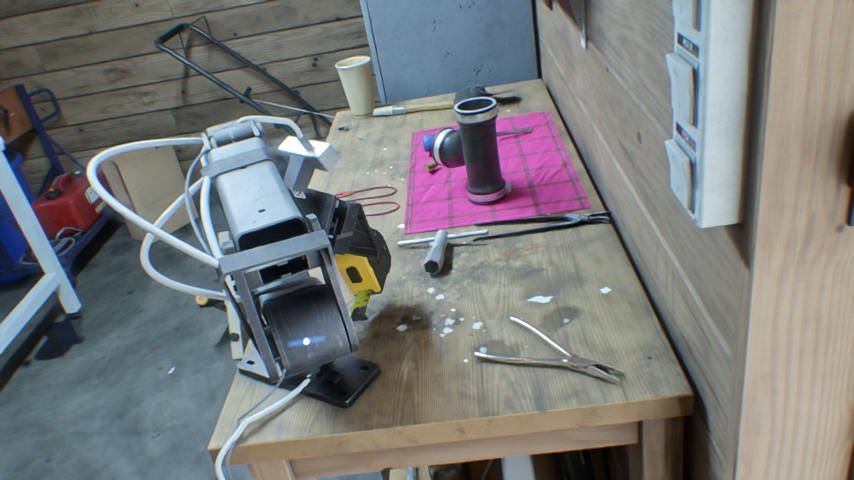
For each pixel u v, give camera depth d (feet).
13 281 10.862
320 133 11.427
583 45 3.707
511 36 5.859
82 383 8.089
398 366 2.781
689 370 2.526
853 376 1.897
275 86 11.035
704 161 1.657
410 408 2.555
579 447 2.675
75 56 10.855
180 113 11.300
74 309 9.469
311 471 2.775
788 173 1.593
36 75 11.029
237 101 11.176
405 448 2.697
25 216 8.737
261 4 10.394
